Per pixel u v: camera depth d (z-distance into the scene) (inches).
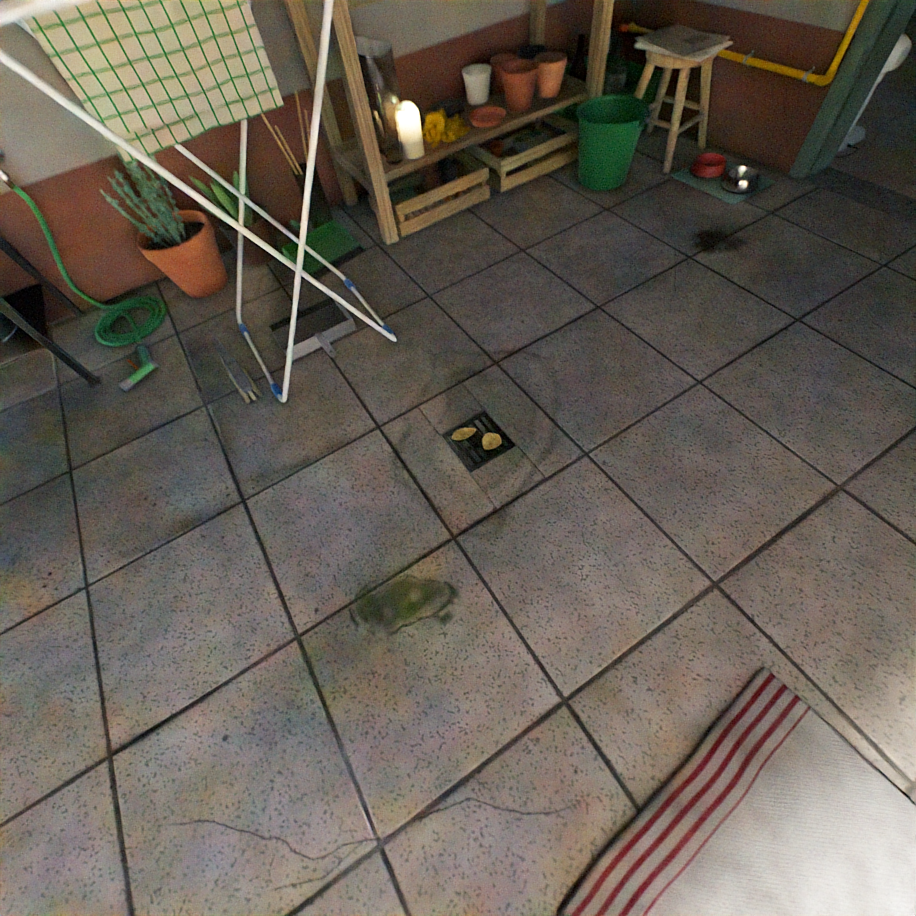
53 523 48.43
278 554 43.77
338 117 69.83
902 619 35.32
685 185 71.17
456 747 33.74
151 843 32.50
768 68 64.48
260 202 72.11
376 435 50.41
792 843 28.94
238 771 34.35
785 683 33.81
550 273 62.73
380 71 58.31
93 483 50.84
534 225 69.44
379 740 34.49
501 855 30.19
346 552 43.16
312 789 33.26
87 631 41.53
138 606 42.35
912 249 57.99
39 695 38.89
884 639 34.71
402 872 30.25
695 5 69.31
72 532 47.56
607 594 38.59
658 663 35.38
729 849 29.09
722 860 28.85
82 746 36.39
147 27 38.44
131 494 49.45
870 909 27.05
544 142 73.32
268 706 36.57
